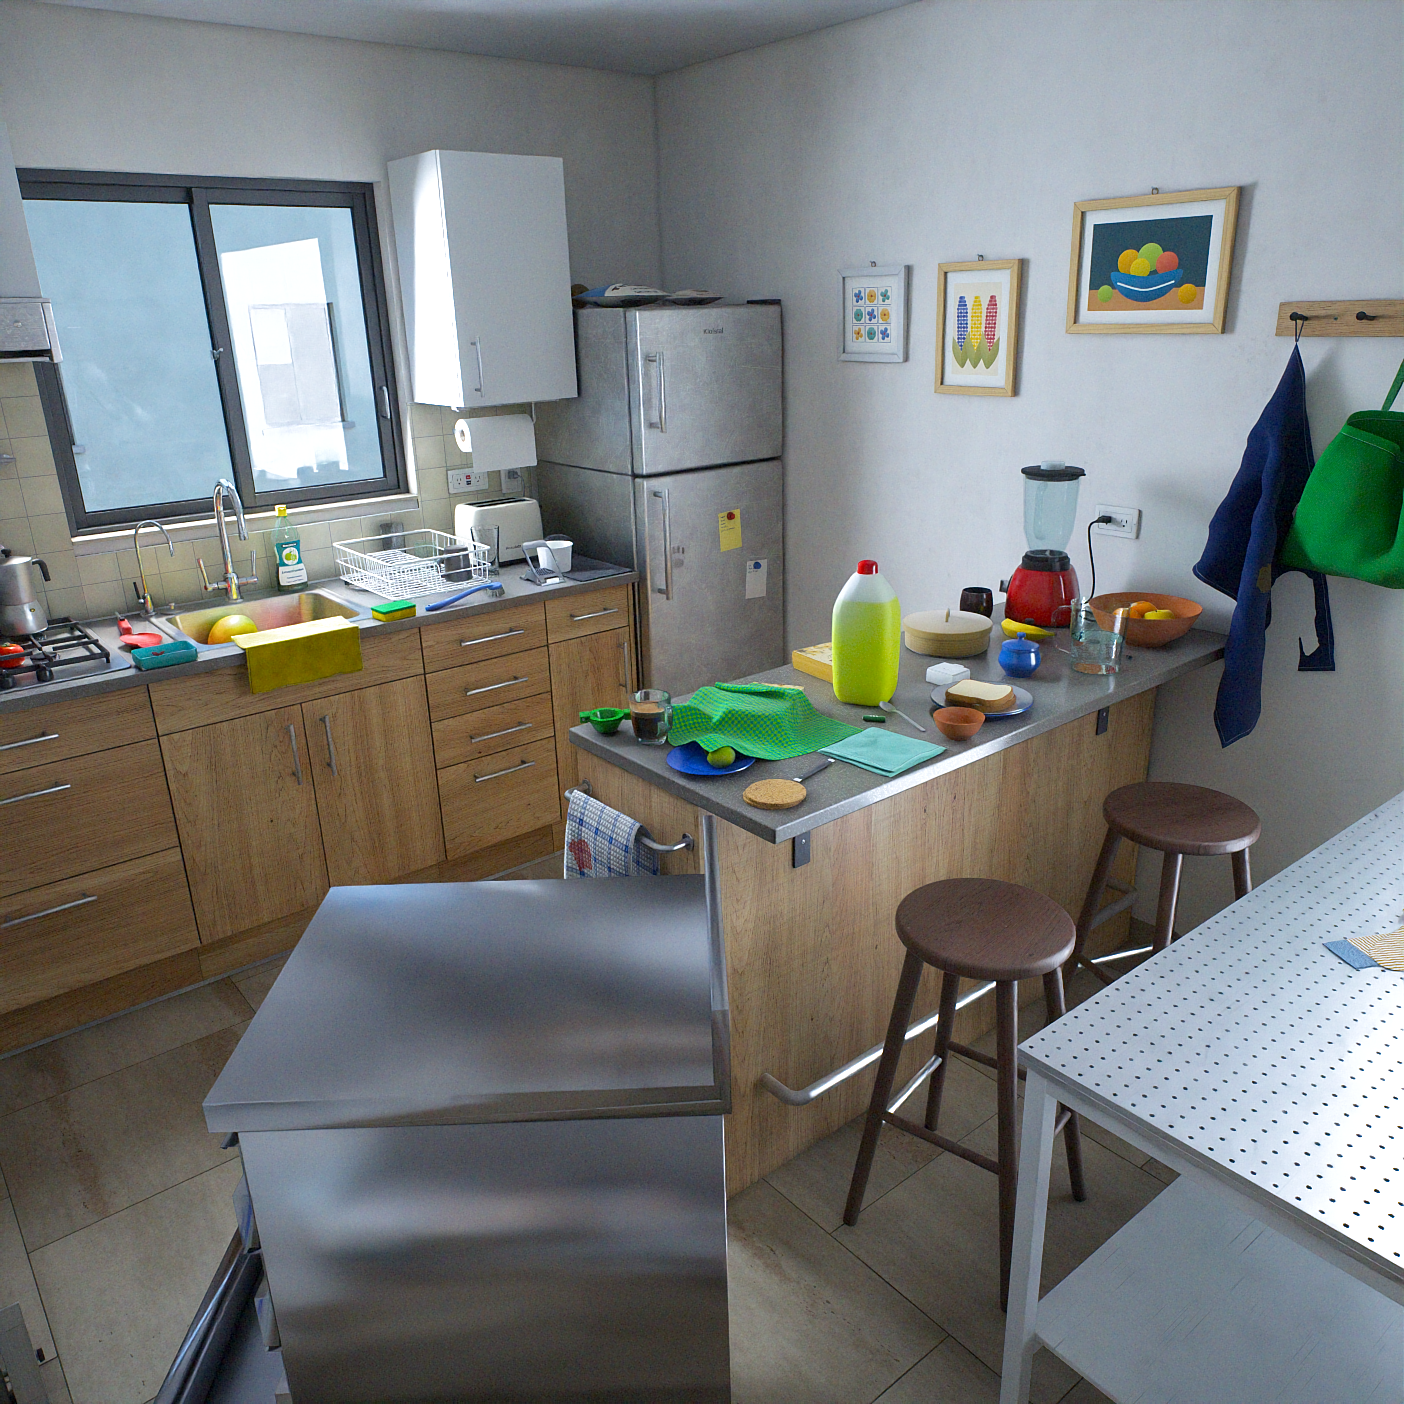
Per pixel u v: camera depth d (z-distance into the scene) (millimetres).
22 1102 2567
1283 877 1909
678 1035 1357
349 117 3181
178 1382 1541
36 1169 2362
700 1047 1334
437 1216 1332
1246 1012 1557
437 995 1450
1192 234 2493
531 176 3212
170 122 2908
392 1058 1330
